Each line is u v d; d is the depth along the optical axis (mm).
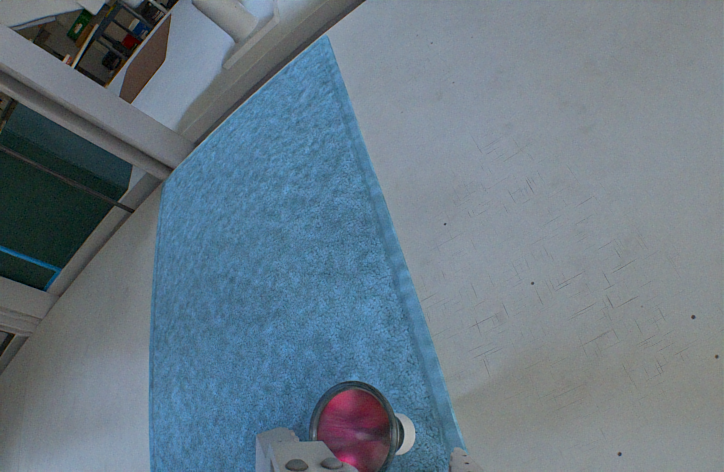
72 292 680
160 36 1056
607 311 191
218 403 321
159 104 755
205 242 424
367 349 260
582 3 266
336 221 319
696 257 173
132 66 1136
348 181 329
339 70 406
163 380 381
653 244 188
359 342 265
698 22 208
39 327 768
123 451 392
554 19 276
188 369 362
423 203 283
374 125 343
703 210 178
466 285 243
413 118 320
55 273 781
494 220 248
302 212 347
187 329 386
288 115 422
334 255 307
